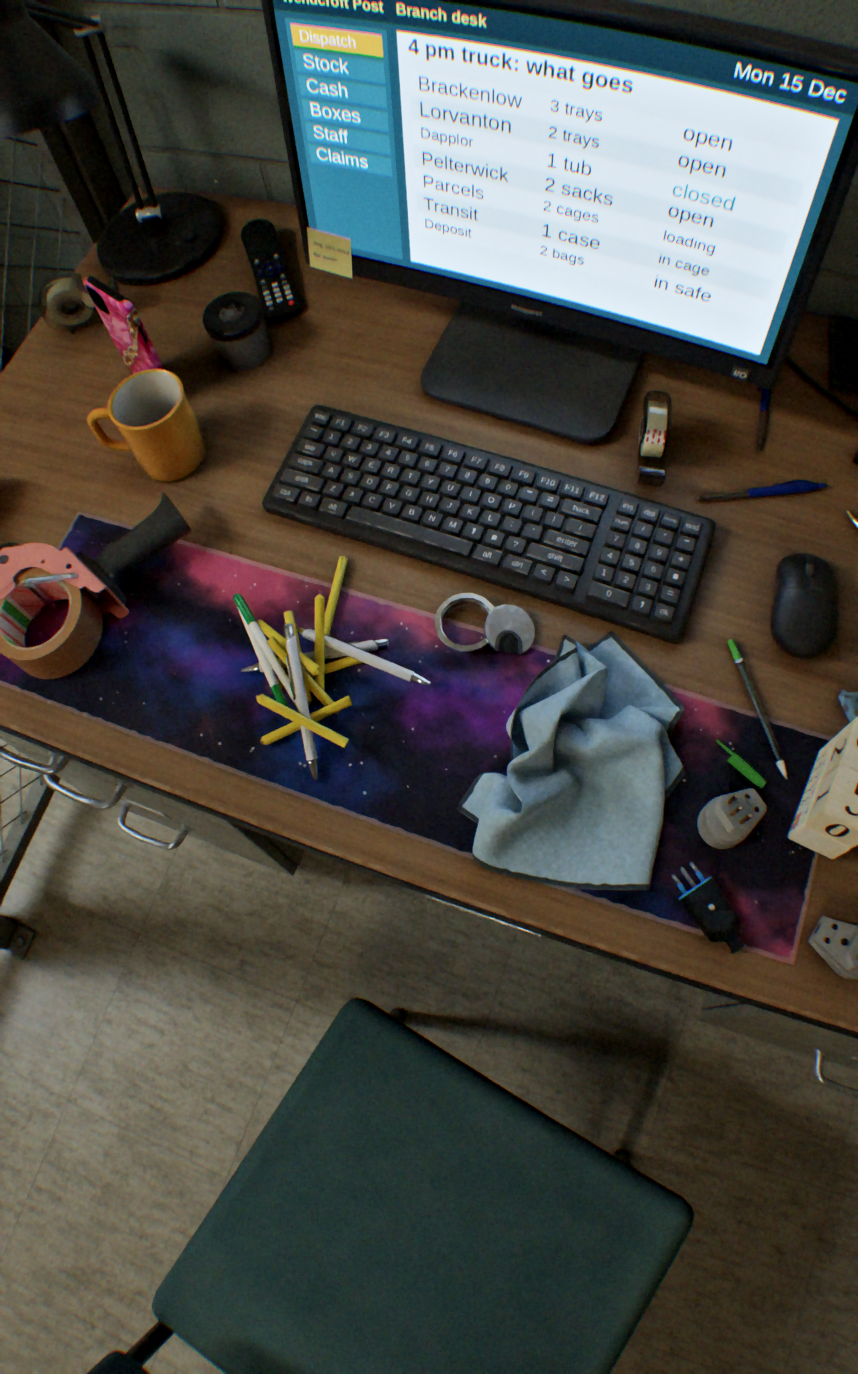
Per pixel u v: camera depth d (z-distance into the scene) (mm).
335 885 1477
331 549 870
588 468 883
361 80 674
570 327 818
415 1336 802
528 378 915
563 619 819
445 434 914
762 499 853
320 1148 884
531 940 1415
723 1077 1303
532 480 853
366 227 811
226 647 835
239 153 1035
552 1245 827
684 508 856
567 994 1377
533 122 649
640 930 704
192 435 883
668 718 759
